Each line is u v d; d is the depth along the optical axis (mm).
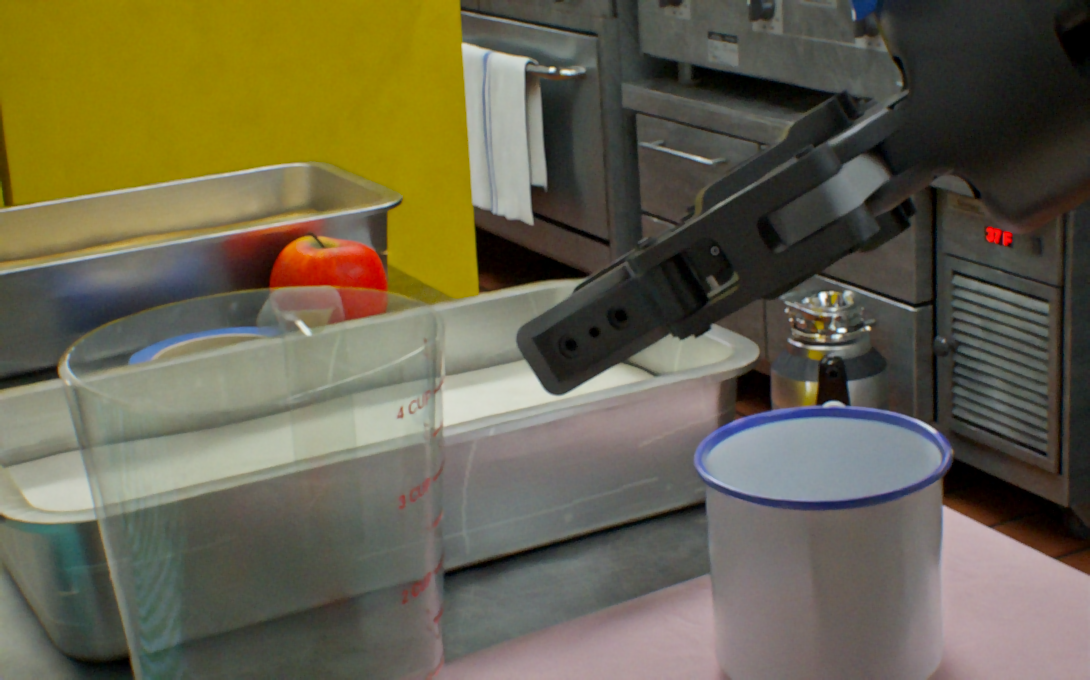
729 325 3466
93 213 1188
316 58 1649
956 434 2983
